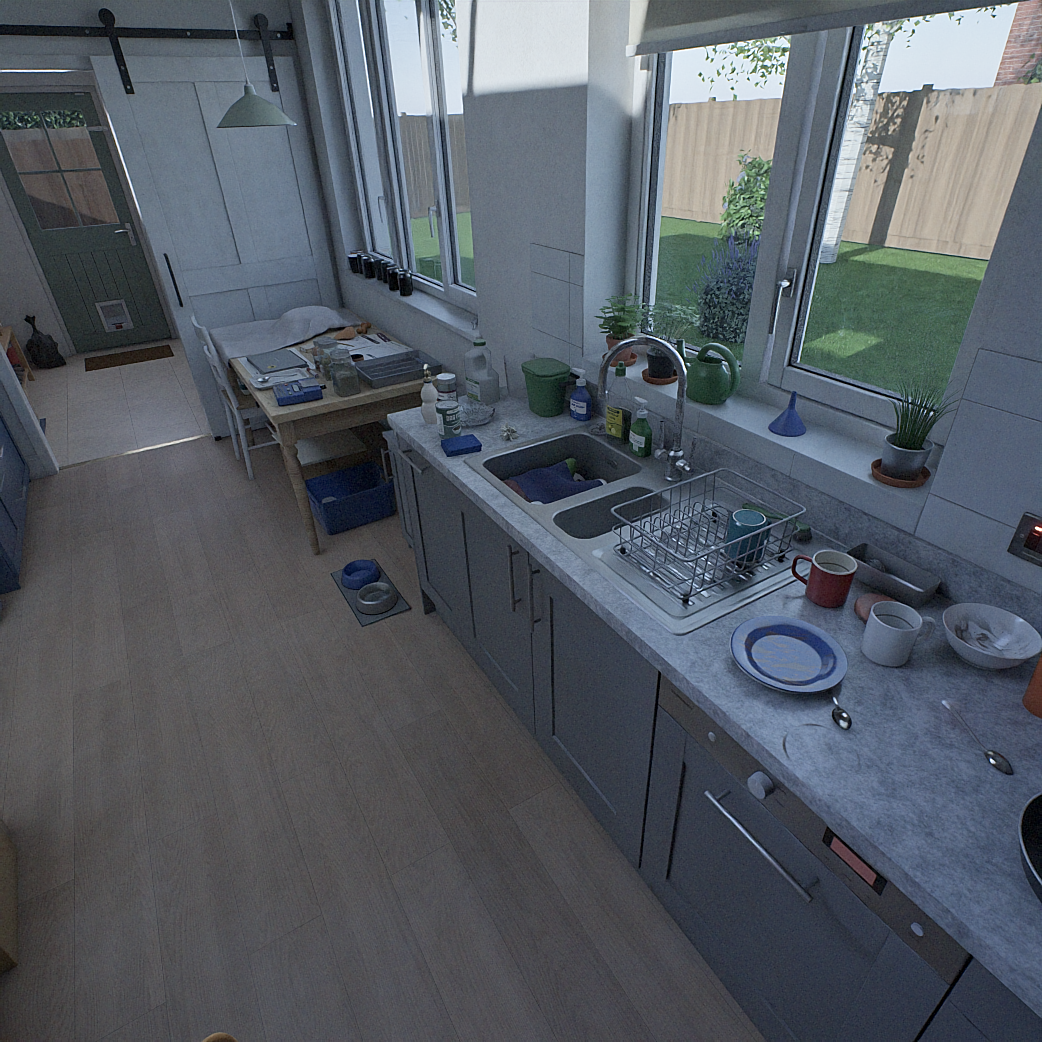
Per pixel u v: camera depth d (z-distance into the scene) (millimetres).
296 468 2917
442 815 1975
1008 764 996
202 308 4013
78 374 5684
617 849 1864
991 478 1203
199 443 4361
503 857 1857
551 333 2327
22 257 5663
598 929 1686
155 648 2659
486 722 2270
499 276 2537
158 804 2047
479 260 2636
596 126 1872
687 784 1347
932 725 1073
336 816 1986
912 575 1365
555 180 2055
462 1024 1523
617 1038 1489
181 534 3395
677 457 1755
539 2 1872
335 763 2149
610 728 1569
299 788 2075
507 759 2137
